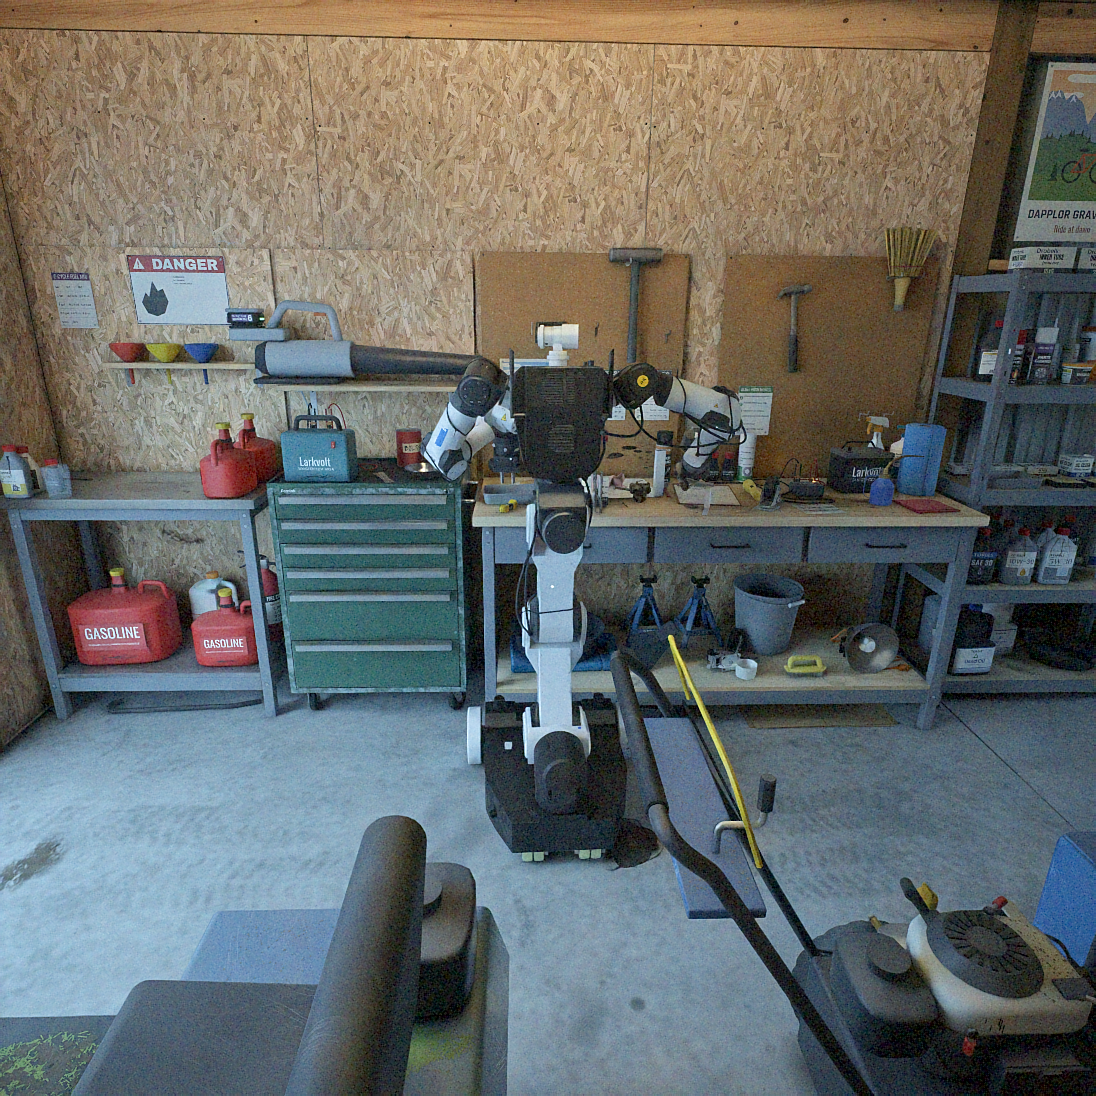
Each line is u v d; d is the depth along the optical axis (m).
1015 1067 1.096
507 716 2.496
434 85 2.554
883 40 2.557
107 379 2.830
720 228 2.738
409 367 2.703
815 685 2.730
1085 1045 1.242
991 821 2.310
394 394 2.887
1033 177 2.735
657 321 2.817
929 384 2.957
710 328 2.856
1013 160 2.841
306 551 2.562
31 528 2.757
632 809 2.347
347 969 0.709
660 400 1.996
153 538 3.057
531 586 3.187
